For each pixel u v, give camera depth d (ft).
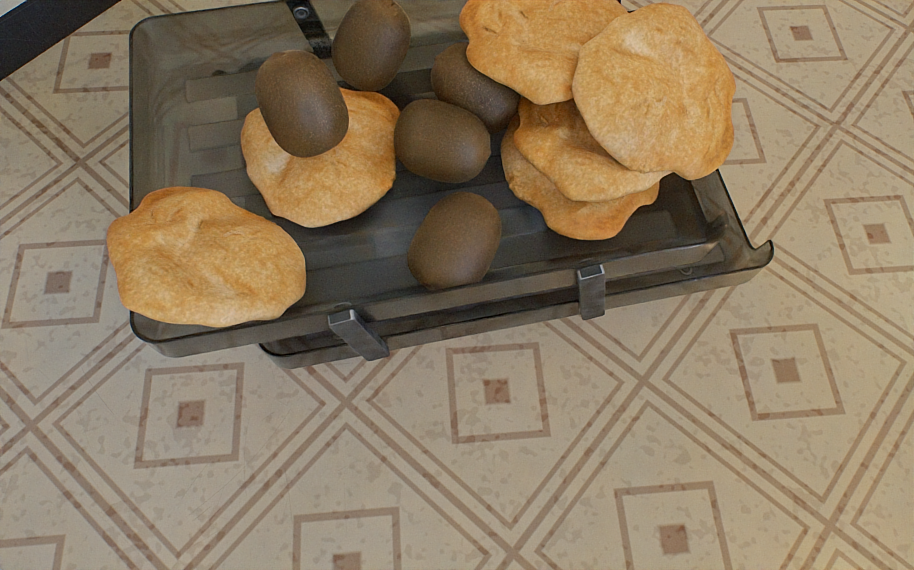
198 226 1.433
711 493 1.562
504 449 1.587
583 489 1.556
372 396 1.629
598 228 1.554
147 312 1.259
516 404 1.633
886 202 1.910
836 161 1.963
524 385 1.653
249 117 1.642
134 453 1.556
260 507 1.516
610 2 1.578
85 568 1.453
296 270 1.456
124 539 1.480
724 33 2.156
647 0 2.205
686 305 1.757
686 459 1.592
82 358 1.645
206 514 1.506
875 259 1.832
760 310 1.758
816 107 2.043
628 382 1.665
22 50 1.979
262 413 1.604
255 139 1.600
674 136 1.468
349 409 1.614
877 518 1.551
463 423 1.610
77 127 1.924
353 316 1.349
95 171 1.866
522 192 1.603
